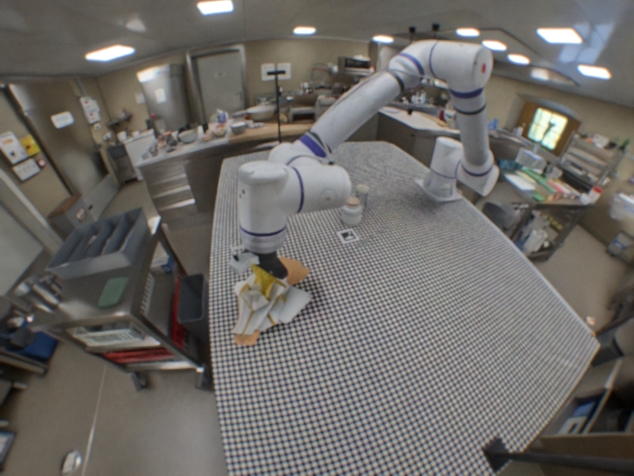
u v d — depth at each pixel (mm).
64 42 860
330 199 463
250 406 414
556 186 1205
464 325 566
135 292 637
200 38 2129
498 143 2673
